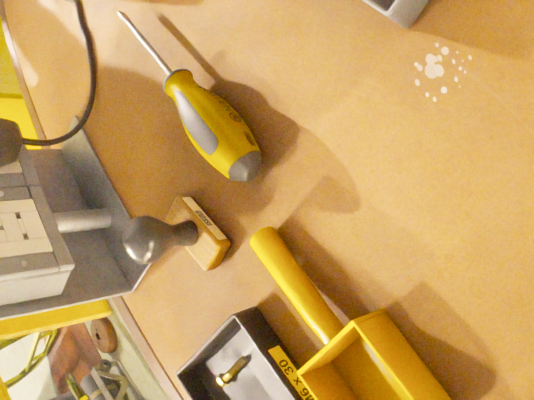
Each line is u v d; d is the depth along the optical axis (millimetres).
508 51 209
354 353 277
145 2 392
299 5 290
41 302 349
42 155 471
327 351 254
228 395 349
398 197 258
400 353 241
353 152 274
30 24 574
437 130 241
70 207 447
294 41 294
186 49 359
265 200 318
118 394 2057
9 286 307
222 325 318
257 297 328
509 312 218
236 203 335
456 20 226
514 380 214
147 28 390
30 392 3306
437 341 246
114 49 425
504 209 219
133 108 407
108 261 429
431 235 247
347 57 271
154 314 407
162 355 405
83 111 466
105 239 444
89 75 456
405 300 258
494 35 213
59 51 504
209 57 343
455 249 238
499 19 210
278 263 289
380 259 267
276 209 313
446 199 240
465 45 225
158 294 400
